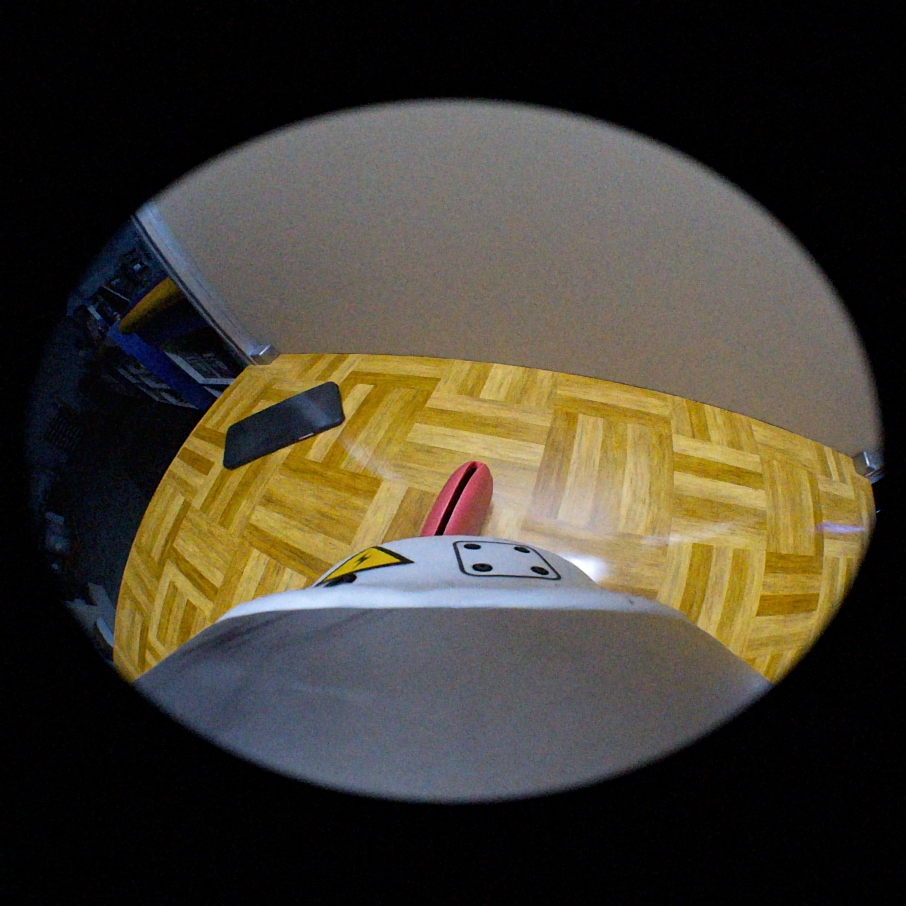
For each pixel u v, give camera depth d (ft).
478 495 0.421
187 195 0.263
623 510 0.570
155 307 1.188
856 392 0.250
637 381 0.734
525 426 0.732
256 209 0.396
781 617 0.286
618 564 0.507
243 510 0.712
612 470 0.628
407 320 0.794
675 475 0.588
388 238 0.507
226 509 0.723
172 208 0.294
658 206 0.245
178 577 0.599
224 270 0.647
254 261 0.609
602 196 0.276
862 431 0.301
